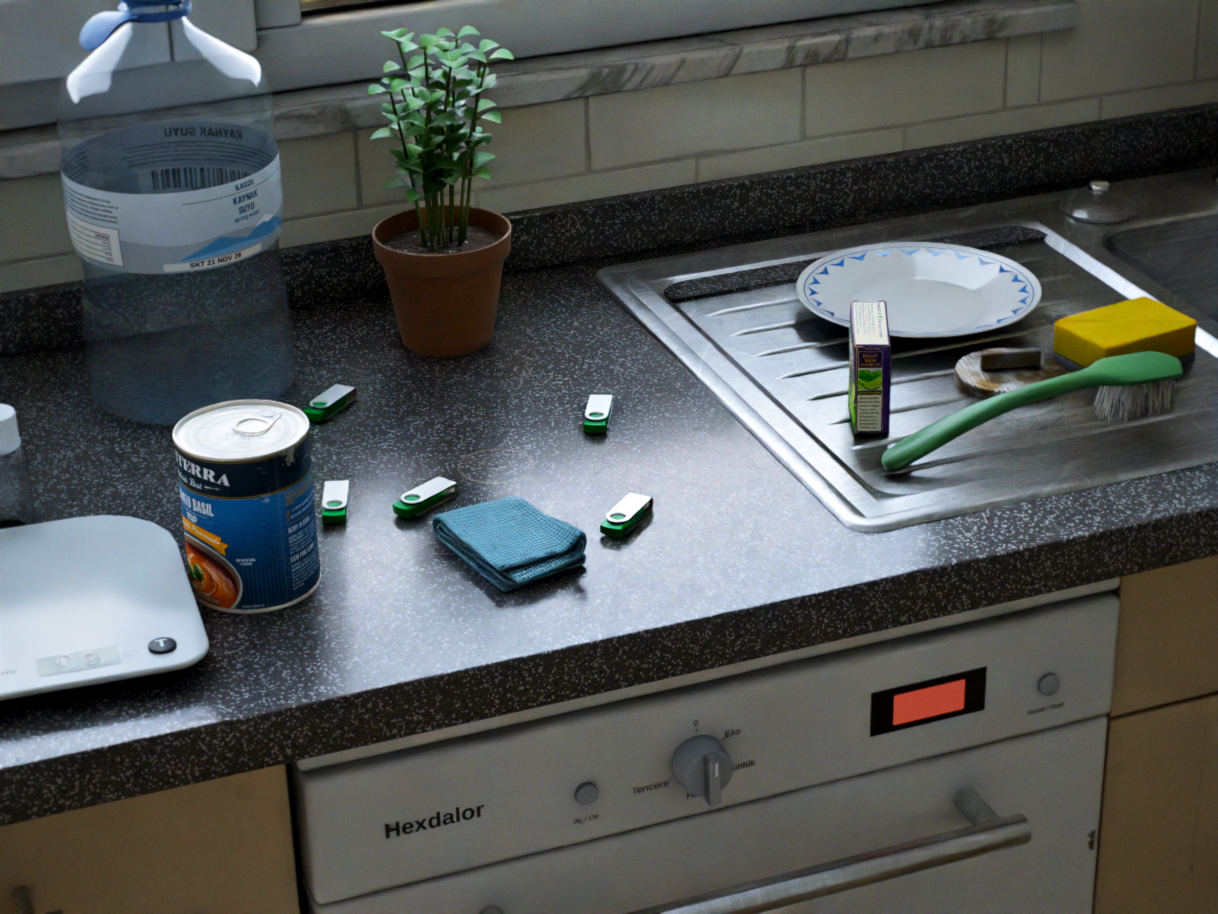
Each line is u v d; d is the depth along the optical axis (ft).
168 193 5.854
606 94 6.956
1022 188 7.532
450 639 5.217
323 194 6.772
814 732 5.614
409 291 6.408
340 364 6.484
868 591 5.403
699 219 7.165
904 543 5.547
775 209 7.242
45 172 6.410
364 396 6.305
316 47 6.702
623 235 7.097
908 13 7.267
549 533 5.514
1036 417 6.138
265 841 5.262
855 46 7.117
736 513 5.693
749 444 6.010
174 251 5.921
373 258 6.844
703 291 6.867
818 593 5.359
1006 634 5.701
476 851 5.408
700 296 6.852
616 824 5.517
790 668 5.541
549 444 6.034
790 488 5.798
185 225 5.897
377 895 5.382
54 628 5.177
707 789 5.446
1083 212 7.259
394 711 5.087
